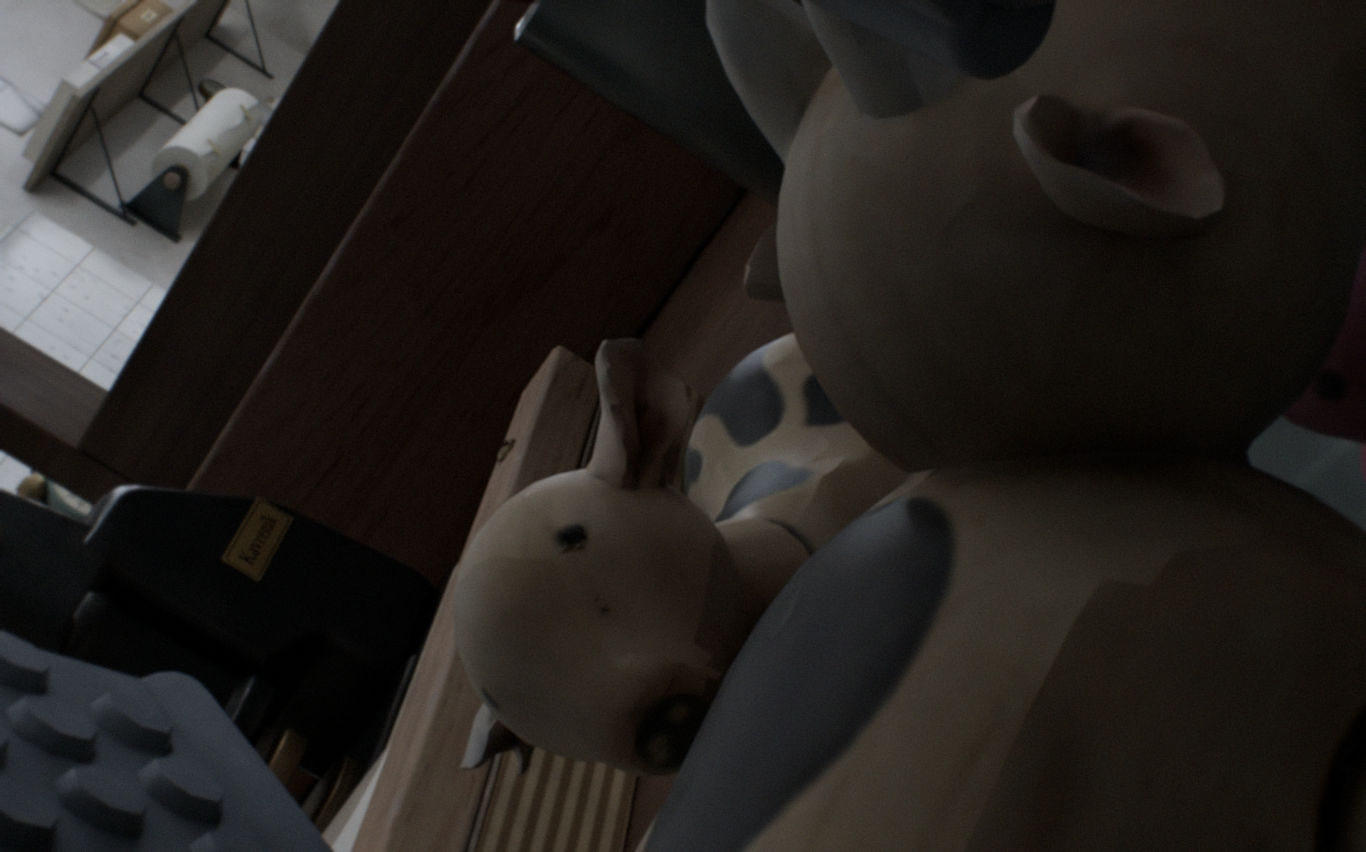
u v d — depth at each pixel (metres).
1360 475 0.220
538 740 0.167
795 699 0.112
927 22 0.063
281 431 0.789
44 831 0.058
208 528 0.619
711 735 0.119
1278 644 0.108
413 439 0.785
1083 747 0.104
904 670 0.108
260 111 5.629
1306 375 0.119
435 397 0.776
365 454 0.790
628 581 0.162
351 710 0.627
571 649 0.160
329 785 0.581
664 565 0.163
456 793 0.376
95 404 0.914
